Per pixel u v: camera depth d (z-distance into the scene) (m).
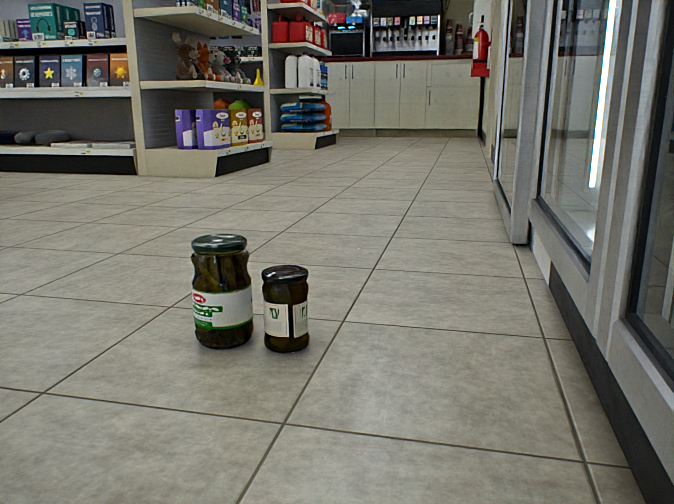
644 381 0.361
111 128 3.338
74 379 0.732
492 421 0.630
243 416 0.643
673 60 0.385
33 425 0.626
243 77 3.454
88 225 1.698
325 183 2.614
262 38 4.552
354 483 0.527
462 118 6.347
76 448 0.583
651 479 0.484
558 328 0.893
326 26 6.724
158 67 2.965
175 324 0.917
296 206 2.009
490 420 0.632
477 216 1.810
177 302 1.021
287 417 0.640
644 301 0.429
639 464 0.517
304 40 4.519
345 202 2.088
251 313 0.837
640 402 0.367
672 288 0.430
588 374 0.730
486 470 0.545
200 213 1.883
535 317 0.940
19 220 1.779
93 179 2.802
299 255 1.342
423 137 6.549
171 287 1.107
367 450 0.578
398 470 0.546
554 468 0.548
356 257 1.322
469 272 1.198
